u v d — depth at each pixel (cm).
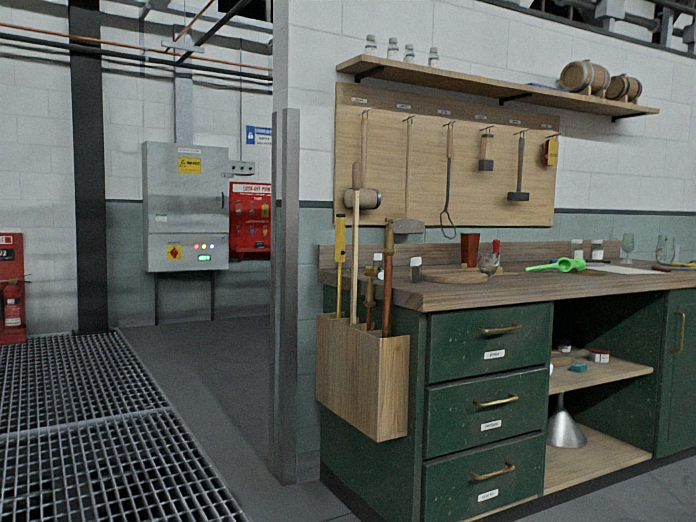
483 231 263.1
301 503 208.6
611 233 313.1
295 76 206.5
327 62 212.7
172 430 304.4
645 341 235.7
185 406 305.0
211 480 238.5
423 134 236.7
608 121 301.9
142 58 461.5
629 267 256.7
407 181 227.9
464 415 174.9
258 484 221.9
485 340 176.4
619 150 309.2
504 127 260.3
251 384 344.5
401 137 231.0
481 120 252.6
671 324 229.6
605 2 298.5
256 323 522.4
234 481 224.0
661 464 246.9
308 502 209.4
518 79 264.8
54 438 276.6
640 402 238.6
